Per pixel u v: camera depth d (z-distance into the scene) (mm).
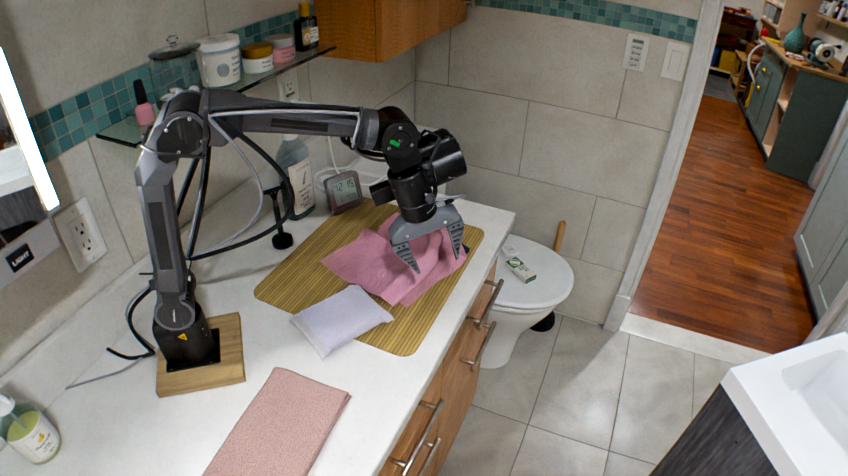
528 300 1447
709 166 3224
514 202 1833
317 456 624
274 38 881
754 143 3650
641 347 1866
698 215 2681
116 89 669
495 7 1446
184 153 516
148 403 675
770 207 2789
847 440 673
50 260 631
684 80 1295
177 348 700
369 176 1250
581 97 1491
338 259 967
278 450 621
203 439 634
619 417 1601
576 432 1560
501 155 1744
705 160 3302
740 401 663
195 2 757
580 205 1713
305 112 542
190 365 716
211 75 762
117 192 729
